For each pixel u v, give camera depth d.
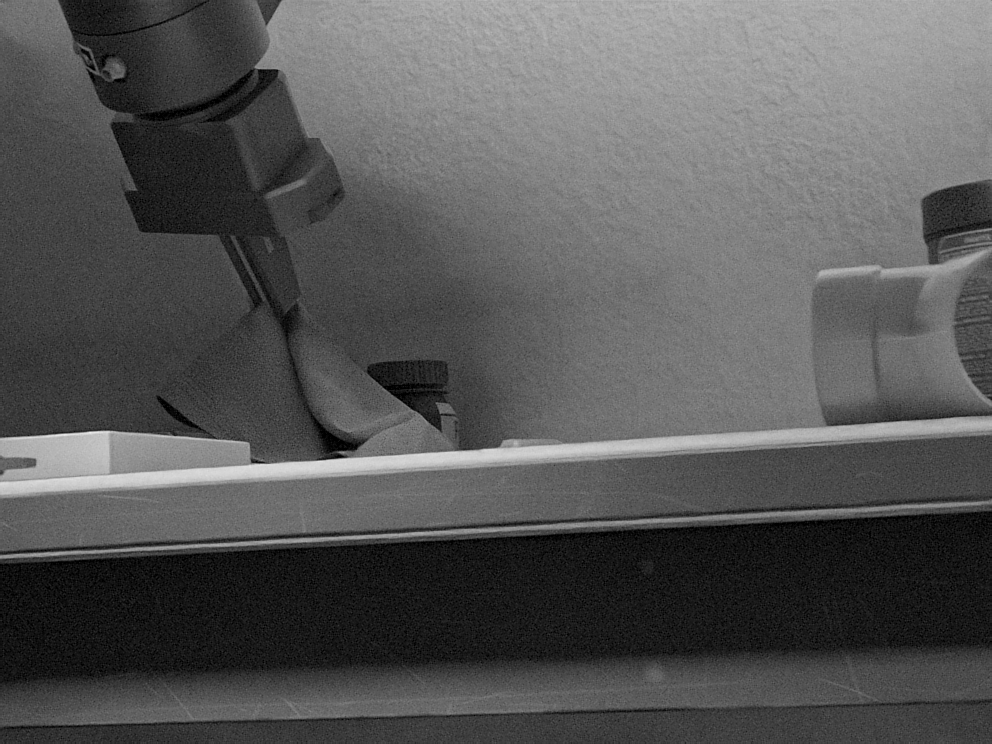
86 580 0.740
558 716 1.312
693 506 0.634
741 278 1.295
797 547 0.664
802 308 1.282
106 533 0.693
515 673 0.690
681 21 1.318
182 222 1.016
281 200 0.980
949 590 0.649
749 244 1.295
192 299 1.408
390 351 1.362
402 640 0.702
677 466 0.636
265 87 0.982
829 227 1.280
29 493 0.704
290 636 0.715
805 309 1.281
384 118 1.375
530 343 1.334
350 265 1.375
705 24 1.313
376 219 1.372
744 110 1.301
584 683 0.682
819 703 0.659
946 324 0.652
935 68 1.267
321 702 0.710
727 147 1.303
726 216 1.300
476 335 1.345
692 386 1.300
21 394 1.443
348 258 1.376
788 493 0.625
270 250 1.037
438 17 1.368
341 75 1.386
